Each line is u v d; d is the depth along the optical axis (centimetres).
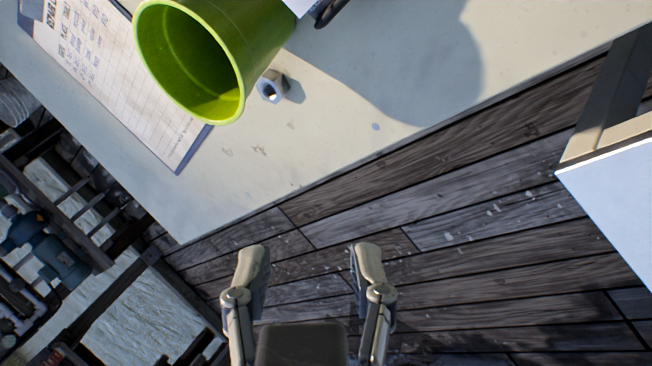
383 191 198.7
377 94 50.7
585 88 131.7
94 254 303.7
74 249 320.8
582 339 192.1
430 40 43.8
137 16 43.8
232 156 71.6
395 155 183.0
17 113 284.3
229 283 338.5
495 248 186.0
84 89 82.1
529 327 204.2
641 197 46.8
